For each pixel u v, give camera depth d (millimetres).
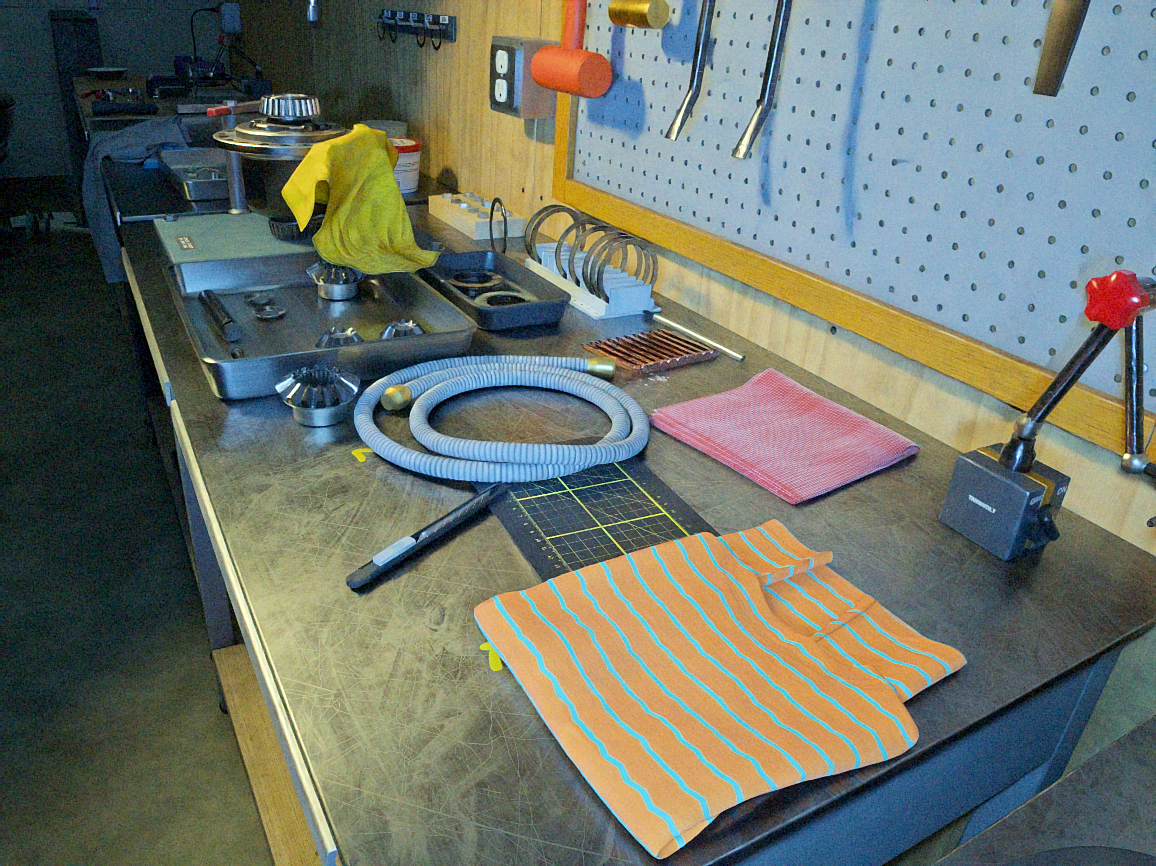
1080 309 581
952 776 532
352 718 407
